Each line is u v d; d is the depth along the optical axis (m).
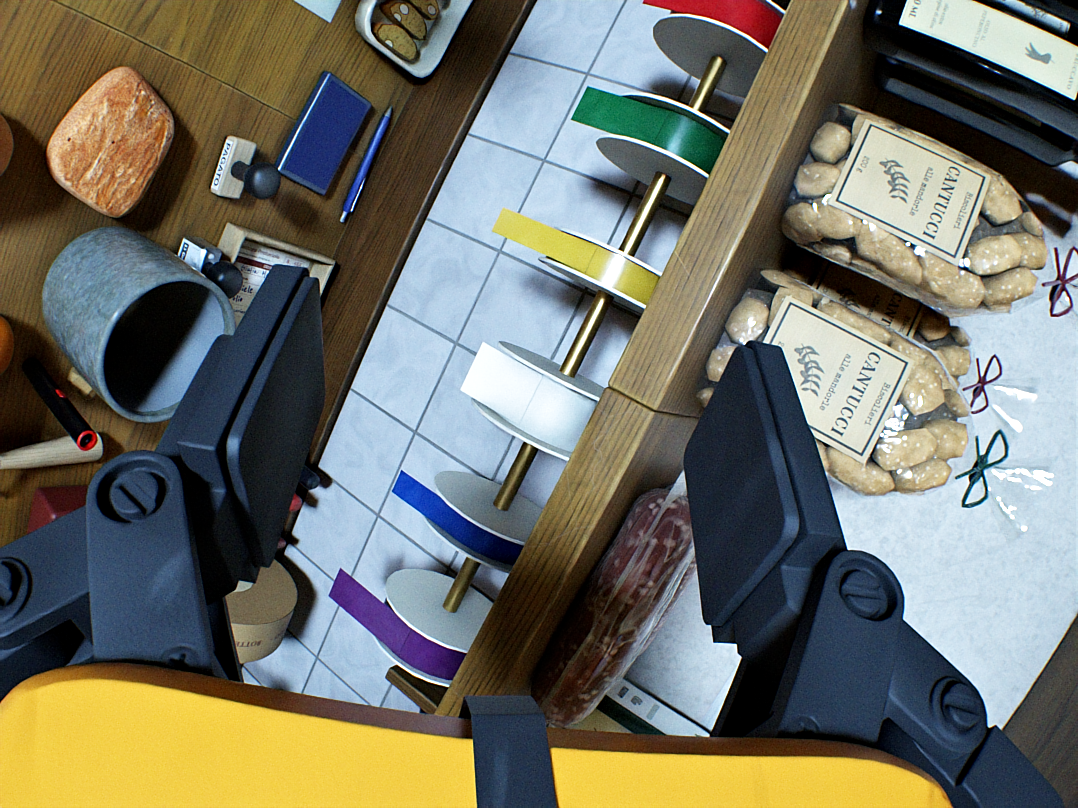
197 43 0.457
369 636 0.690
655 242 0.571
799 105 0.280
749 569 0.088
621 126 0.402
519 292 0.627
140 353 0.512
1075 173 0.419
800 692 0.065
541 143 0.623
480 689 0.341
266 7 0.489
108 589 0.060
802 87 0.279
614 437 0.315
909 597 0.477
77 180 0.404
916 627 0.473
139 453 0.072
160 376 0.495
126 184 0.440
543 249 0.413
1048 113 0.279
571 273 0.415
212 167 0.534
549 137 0.620
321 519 0.723
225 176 0.529
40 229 0.425
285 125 0.576
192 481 0.077
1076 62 0.251
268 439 0.087
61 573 0.065
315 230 0.678
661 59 0.572
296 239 0.662
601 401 0.319
